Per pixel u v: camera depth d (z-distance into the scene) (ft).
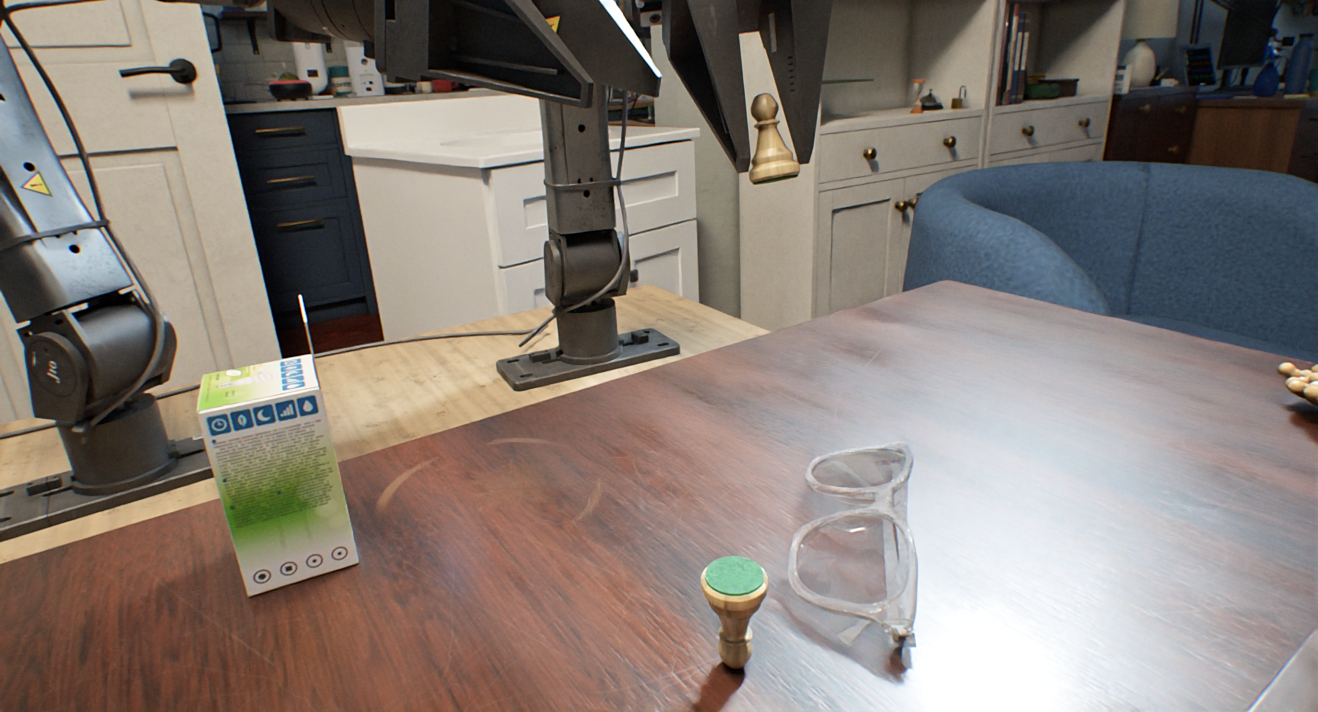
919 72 8.203
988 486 1.271
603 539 1.173
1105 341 1.878
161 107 5.478
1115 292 5.785
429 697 0.888
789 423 1.523
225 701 0.895
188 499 1.872
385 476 1.388
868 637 0.950
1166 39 11.672
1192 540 1.109
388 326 6.143
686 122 6.909
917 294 2.315
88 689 0.922
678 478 1.338
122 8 5.243
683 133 5.810
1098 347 1.842
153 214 5.634
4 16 1.740
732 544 1.147
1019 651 0.918
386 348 2.866
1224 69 11.899
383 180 5.517
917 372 1.742
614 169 5.369
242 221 5.949
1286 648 0.904
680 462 1.392
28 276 1.660
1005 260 4.008
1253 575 1.031
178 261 5.799
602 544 1.161
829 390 1.668
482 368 2.629
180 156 5.617
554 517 1.237
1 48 1.678
